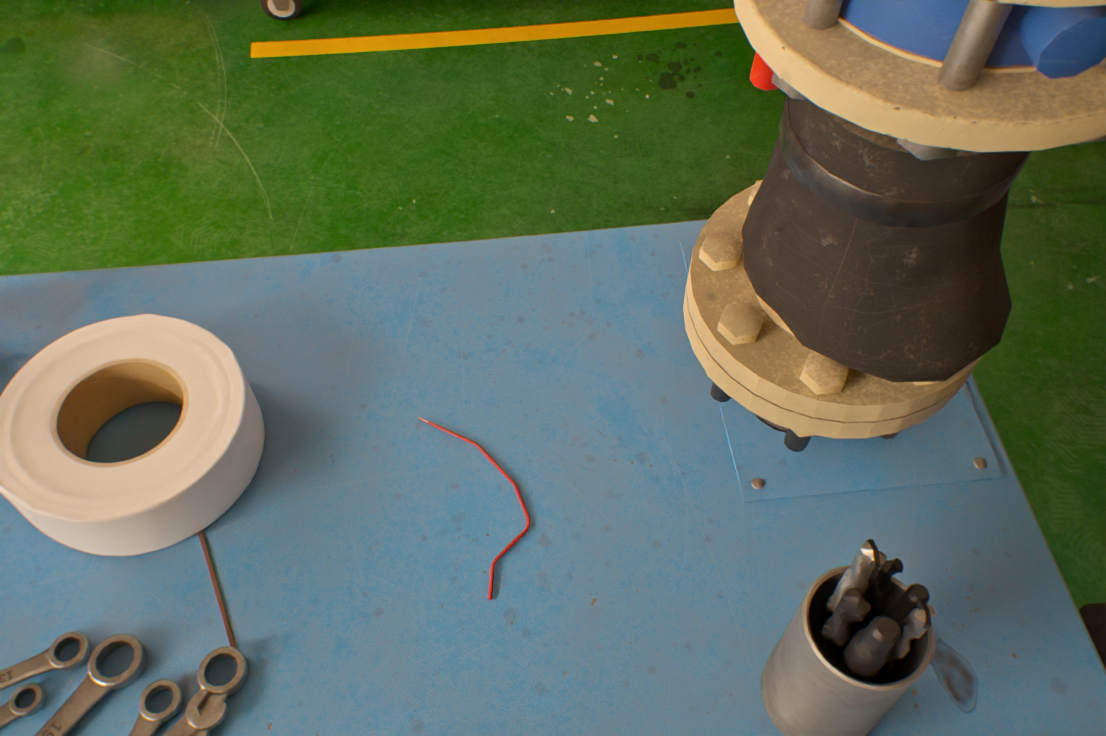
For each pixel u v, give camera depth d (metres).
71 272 0.813
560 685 0.638
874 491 0.711
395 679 0.640
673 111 2.386
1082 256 2.147
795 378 0.608
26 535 0.693
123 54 2.472
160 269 0.816
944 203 0.503
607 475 0.717
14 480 0.654
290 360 0.769
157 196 2.233
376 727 0.624
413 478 0.715
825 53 0.432
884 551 0.688
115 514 0.640
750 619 0.661
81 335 0.715
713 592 0.671
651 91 2.422
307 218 2.203
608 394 0.753
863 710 0.546
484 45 2.508
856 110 0.426
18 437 0.671
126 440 0.732
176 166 2.281
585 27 2.544
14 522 0.698
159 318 0.723
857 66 0.428
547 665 0.644
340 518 0.698
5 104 2.374
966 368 0.612
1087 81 0.421
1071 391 1.970
